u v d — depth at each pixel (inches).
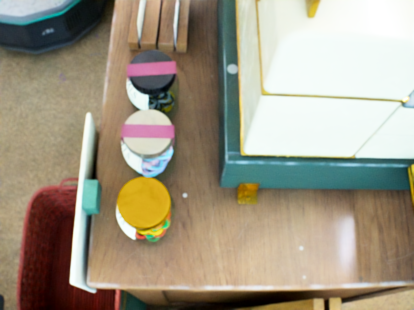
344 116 17.18
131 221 19.77
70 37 66.80
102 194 24.36
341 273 23.34
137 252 23.30
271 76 14.65
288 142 19.66
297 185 24.18
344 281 23.19
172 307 56.56
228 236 23.84
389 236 24.20
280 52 13.33
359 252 23.80
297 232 24.08
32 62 68.97
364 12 12.79
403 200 25.03
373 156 21.16
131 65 22.76
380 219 24.55
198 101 26.72
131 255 23.22
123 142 22.04
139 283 22.71
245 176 22.79
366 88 15.11
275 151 20.65
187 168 25.14
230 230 23.97
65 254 52.15
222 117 23.46
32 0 61.08
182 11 28.00
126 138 21.28
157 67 22.78
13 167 62.42
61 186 47.66
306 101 16.11
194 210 24.28
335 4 12.83
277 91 15.46
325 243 23.92
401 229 24.38
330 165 21.25
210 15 29.15
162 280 22.83
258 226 24.11
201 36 28.48
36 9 60.48
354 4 12.88
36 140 64.12
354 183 23.86
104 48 70.43
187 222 24.02
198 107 26.57
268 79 14.94
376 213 24.67
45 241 50.38
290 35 12.67
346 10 12.77
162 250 23.40
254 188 24.37
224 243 23.69
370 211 24.70
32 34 63.03
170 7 28.08
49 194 48.89
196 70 27.51
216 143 25.78
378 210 24.74
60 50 69.99
